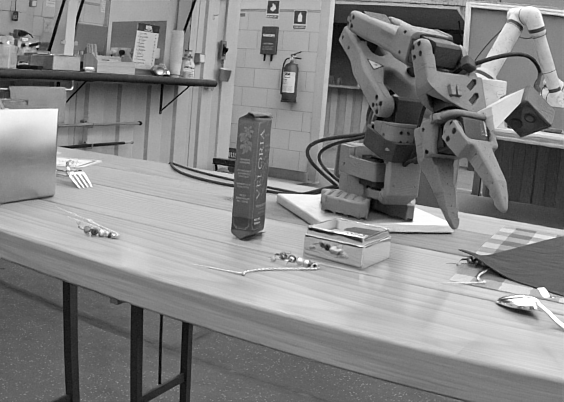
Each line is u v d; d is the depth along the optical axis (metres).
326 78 6.257
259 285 0.453
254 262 0.511
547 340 0.377
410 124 0.637
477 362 0.343
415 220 0.684
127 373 1.949
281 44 6.397
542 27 3.687
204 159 4.688
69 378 1.214
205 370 2.035
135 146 4.029
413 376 0.363
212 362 2.102
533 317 0.421
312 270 0.502
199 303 0.434
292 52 6.347
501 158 5.037
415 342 0.366
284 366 2.121
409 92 0.665
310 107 6.323
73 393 1.220
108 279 0.475
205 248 0.541
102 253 0.496
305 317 0.397
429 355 0.357
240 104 6.715
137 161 1.060
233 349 2.227
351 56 0.697
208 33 4.466
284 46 6.383
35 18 5.948
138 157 4.072
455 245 0.630
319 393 1.939
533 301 0.422
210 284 0.445
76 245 0.511
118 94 3.804
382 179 0.674
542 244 0.656
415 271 0.522
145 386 1.876
